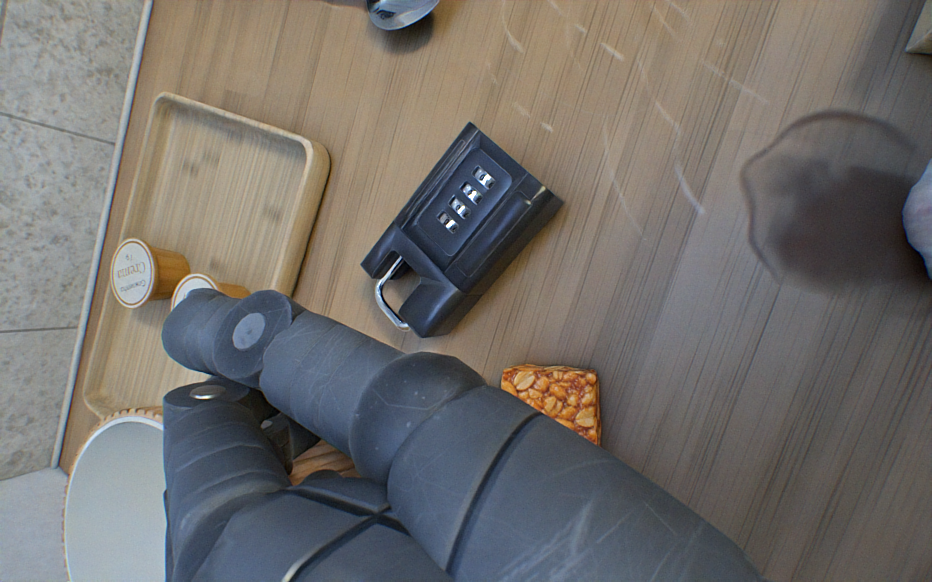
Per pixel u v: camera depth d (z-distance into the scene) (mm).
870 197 170
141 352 335
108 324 334
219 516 57
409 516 51
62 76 313
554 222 218
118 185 356
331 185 272
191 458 71
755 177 185
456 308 210
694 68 194
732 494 187
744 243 186
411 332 249
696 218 193
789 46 181
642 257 202
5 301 324
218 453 71
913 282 164
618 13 207
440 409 58
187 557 54
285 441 130
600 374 208
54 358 362
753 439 184
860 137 172
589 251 211
